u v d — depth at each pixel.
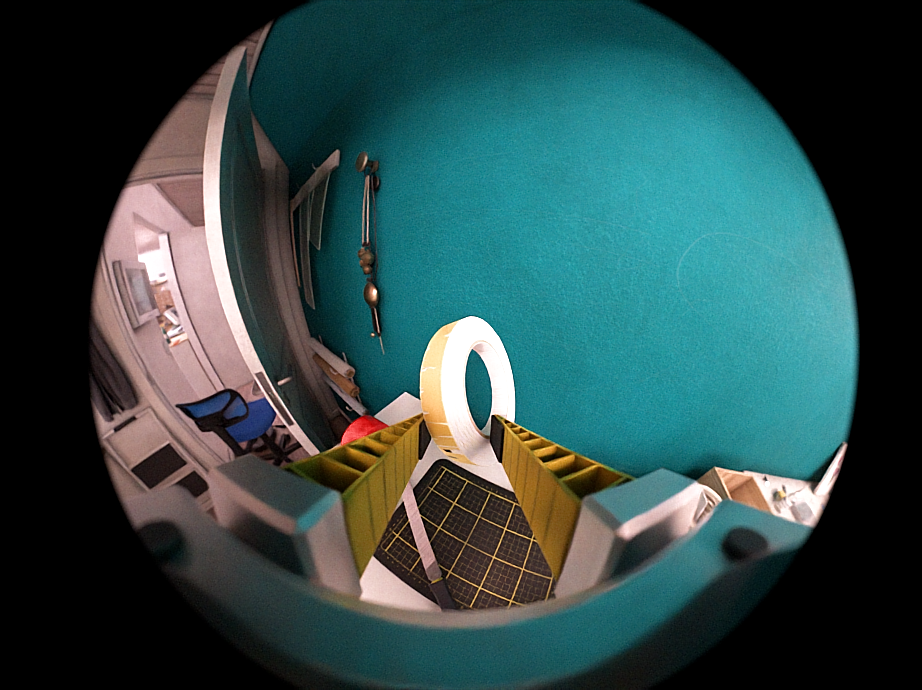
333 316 0.682
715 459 0.174
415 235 0.331
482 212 0.255
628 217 0.163
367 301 0.443
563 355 0.292
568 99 0.109
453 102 0.168
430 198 0.281
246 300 0.291
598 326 0.246
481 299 0.325
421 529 0.191
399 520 0.204
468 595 0.118
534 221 0.228
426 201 0.287
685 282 0.153
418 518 0.205
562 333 0.279
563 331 0.277
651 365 0.219
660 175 0.112
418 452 0.083
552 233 0.224
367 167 0.304
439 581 0.124
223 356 1.062
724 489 0.108
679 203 0.116
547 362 0.312
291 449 0.885
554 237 0.225
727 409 0.150
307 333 1.027
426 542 0.174
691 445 0.206
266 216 0.522
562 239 0.221
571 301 0.252
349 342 0.683
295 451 0.965
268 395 0.346
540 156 0.176
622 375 0.251
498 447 0.089
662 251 0.157
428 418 0.091
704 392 0.175
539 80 0.104
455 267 0.322
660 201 0.130
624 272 0.197
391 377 0.603
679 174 0.096
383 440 0.062
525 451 0.056
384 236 0.369
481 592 0.122
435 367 0.094
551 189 0.195
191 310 0.634
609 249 0.195
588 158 0.150
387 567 0.137
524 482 0.052
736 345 0.125
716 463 0.173
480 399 0.431
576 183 0.175
